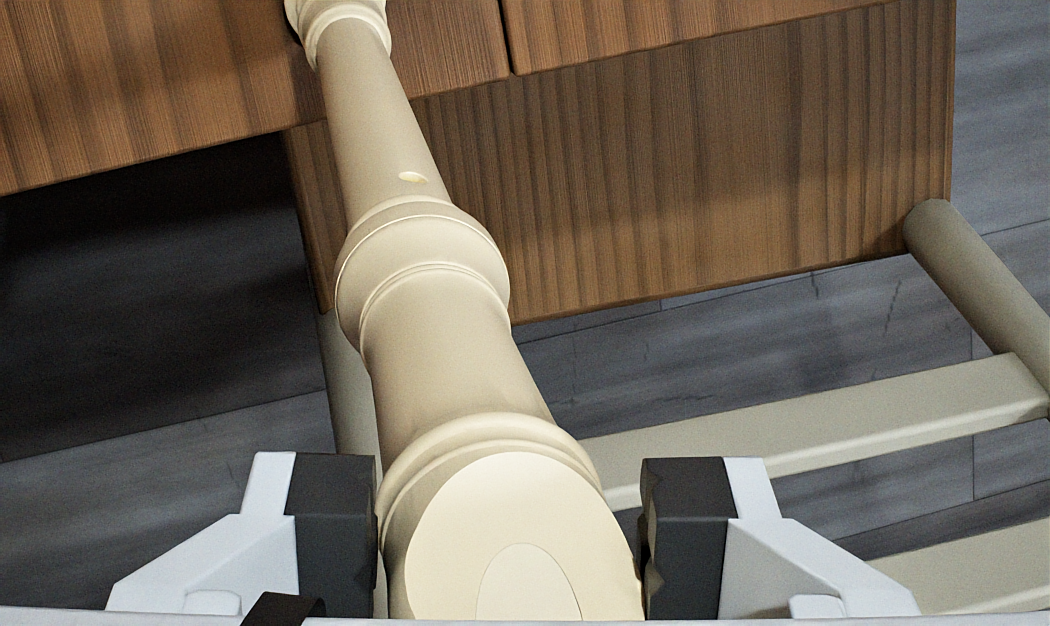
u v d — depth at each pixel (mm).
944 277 825
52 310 1266
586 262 843
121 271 1264
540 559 180
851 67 823
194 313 1292
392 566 179
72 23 447
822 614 151
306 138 783
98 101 459
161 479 1354
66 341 1281
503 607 174
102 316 1277
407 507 183
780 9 488
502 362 214
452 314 226
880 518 1525
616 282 852
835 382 1444
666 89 808
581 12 476
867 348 1434
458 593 174
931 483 1519
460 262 245
